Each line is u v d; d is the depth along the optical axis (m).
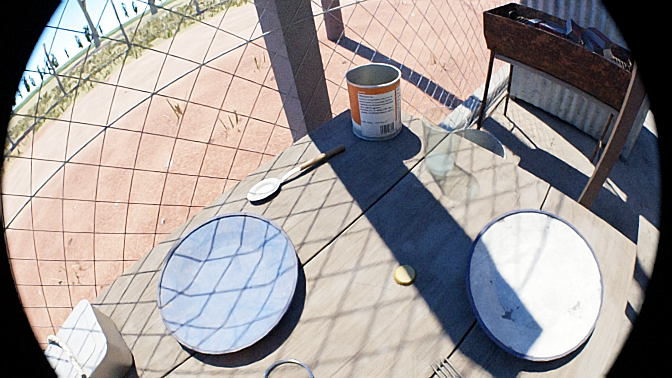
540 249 0.338
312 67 0.655
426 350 0.291
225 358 0.314
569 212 0.367
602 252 0.303
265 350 0.319
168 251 0.445
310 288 0.371
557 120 1.645
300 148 0.570
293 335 0.329
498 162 0.467
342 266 0.387
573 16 1.064
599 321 0.240
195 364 0.309
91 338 0.266
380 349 0.302
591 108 1.334
